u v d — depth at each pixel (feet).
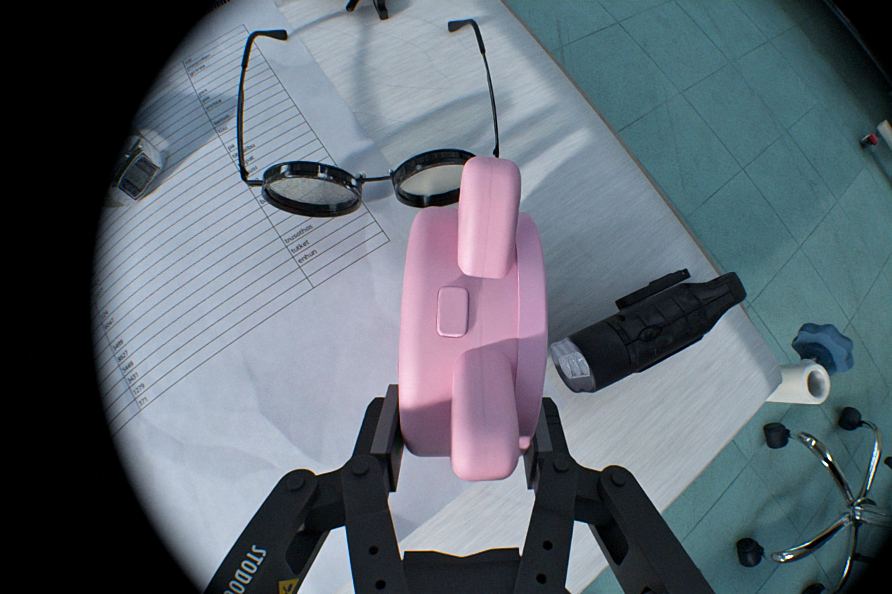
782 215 3.540
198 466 0.595
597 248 0.843
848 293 3.590
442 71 0.837
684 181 3.327
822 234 3.637
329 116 0.759
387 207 0.754
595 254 0.839
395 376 0.702
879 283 3.747
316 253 0.708
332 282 0.706
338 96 0.771
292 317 0.679
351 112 0.771
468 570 0.301
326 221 0.722
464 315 0.381
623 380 0.802
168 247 0.644
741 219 3.403
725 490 2.905
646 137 3.320
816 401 0.961
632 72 3.430
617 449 0.773
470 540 0.680
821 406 3.263
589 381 0.642
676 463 0.794
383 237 0.742
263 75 0.741
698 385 0.840
